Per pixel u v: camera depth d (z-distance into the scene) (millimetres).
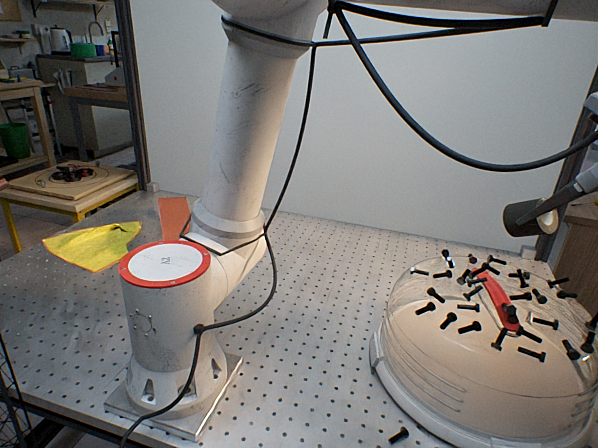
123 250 977
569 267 1297
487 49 913
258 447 546
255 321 776
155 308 498
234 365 654
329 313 808
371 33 973
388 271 959
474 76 942
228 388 628
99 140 3801
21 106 3399
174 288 492
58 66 3584
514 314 565
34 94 3103
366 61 321
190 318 523
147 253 552
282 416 590
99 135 3791
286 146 1155
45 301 805
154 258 541
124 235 1058
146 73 1202
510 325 564
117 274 899
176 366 543
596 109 451
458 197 1062
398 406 615
